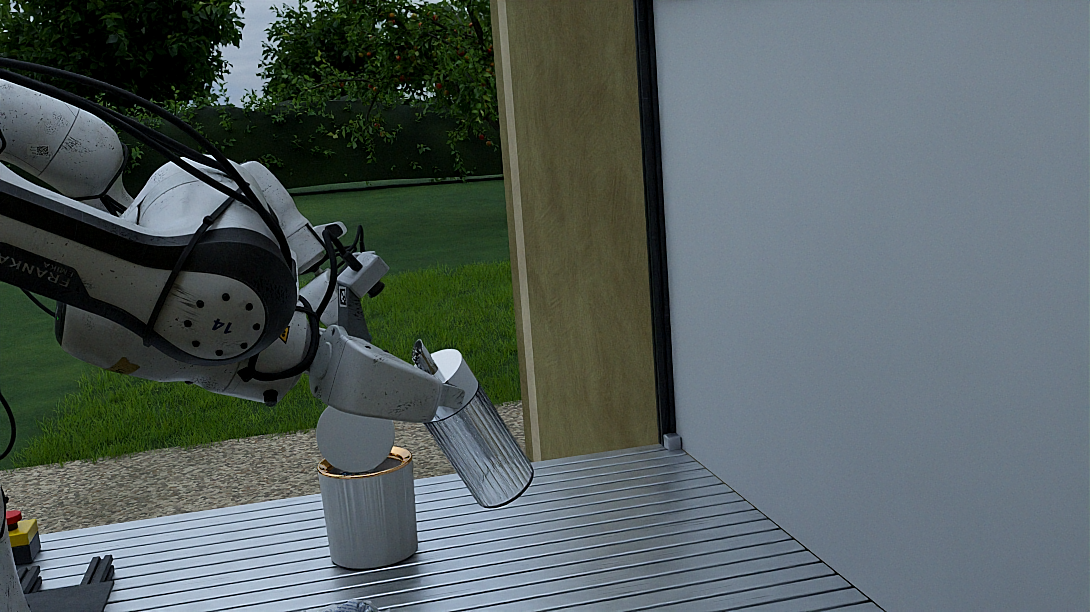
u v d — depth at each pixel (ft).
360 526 5.338
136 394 20.467
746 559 5.191
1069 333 3.257
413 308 27.092
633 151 8.887
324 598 5.100
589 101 9.978
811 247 4.847
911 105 3.944
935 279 3.919
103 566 5.437
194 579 5.436
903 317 4.160
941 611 4.131
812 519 5.154
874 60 4.156
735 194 5.620
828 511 4.978
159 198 2.427
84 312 2.460
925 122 3.870
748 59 5.277
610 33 9.130
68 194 4.701
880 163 4.198
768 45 5.043
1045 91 3.241
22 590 4.702
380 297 29.071
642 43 6.540
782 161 5.037
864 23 4.197
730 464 6.124
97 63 128.202
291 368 2.699
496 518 5.969
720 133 5.724
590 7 9.609
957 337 3.826
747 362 5.715
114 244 2.140
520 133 13.020
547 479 6.537
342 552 5.406
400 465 5.393
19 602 4.616
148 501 14.257
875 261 4.317
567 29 10.435
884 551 4.510
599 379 10.749
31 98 4.455
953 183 3.746
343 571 5.397
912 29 3.884
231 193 2.383
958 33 3.624
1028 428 3.497
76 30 127.570
